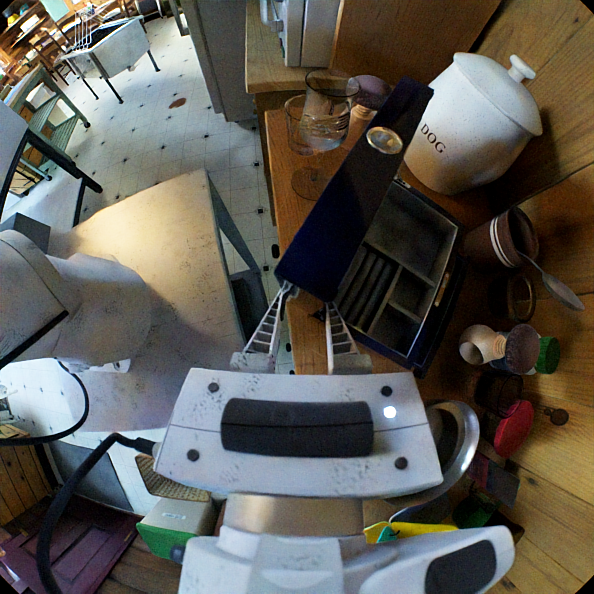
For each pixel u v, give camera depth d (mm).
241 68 830
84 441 984
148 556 605
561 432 182
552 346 187
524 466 242
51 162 998
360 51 270
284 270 96
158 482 998
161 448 81
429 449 79
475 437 225
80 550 412
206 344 282
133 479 984
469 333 272
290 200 312
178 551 50
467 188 276
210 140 1244
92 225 290
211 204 310
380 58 282
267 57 347
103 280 209
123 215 295
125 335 239
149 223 295
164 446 83
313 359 291
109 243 289
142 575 449
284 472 77
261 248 1181
